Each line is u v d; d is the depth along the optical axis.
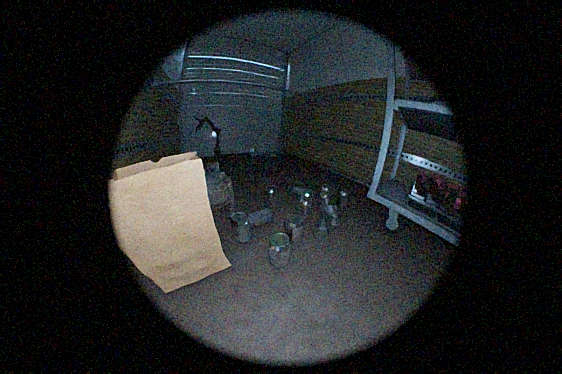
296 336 0.166
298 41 1.300
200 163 0.200
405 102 0.309
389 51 0.250
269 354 0.120
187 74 1.081
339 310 0.225
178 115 1.317
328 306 0.240
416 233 0.480
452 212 0.234
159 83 0.421
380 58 0.666
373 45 0.636
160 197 0.157
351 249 0.439
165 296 0.170
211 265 0.292
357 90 1.039
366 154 1.185
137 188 0.118
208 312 0.185
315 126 1.727
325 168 1.546
